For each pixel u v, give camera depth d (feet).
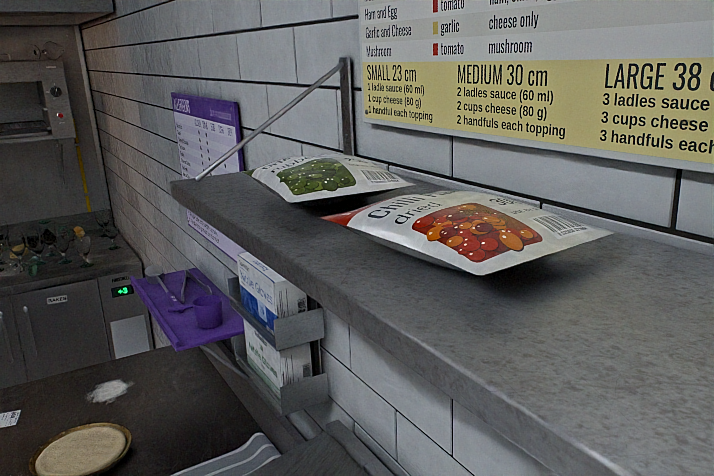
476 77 2.279
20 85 10.678
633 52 1.716
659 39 1.645
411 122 2.689
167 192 7.445
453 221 1.604
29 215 11.342
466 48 2.298
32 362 9.516
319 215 2.244
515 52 2.091
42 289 9.343
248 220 2.219
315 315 3.939
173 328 5.258
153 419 5.571
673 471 0.854
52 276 9.389
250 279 4.243
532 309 1.379
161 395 5.956
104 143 11.215
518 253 1.498
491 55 2.192
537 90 2.037
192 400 5.843
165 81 6.530
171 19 5.886
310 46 3.503
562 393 1.049
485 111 2.270
